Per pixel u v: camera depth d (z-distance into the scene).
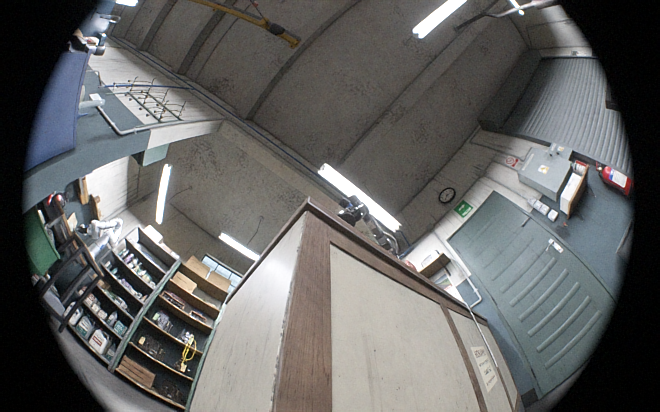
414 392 0.146
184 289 1.772
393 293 0.354
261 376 0.112
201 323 1.617
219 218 3.071
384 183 2.767
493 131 1.865
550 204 0.815
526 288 0.747
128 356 0.607
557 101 0.758
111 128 0.453
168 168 1.728
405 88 2.093
